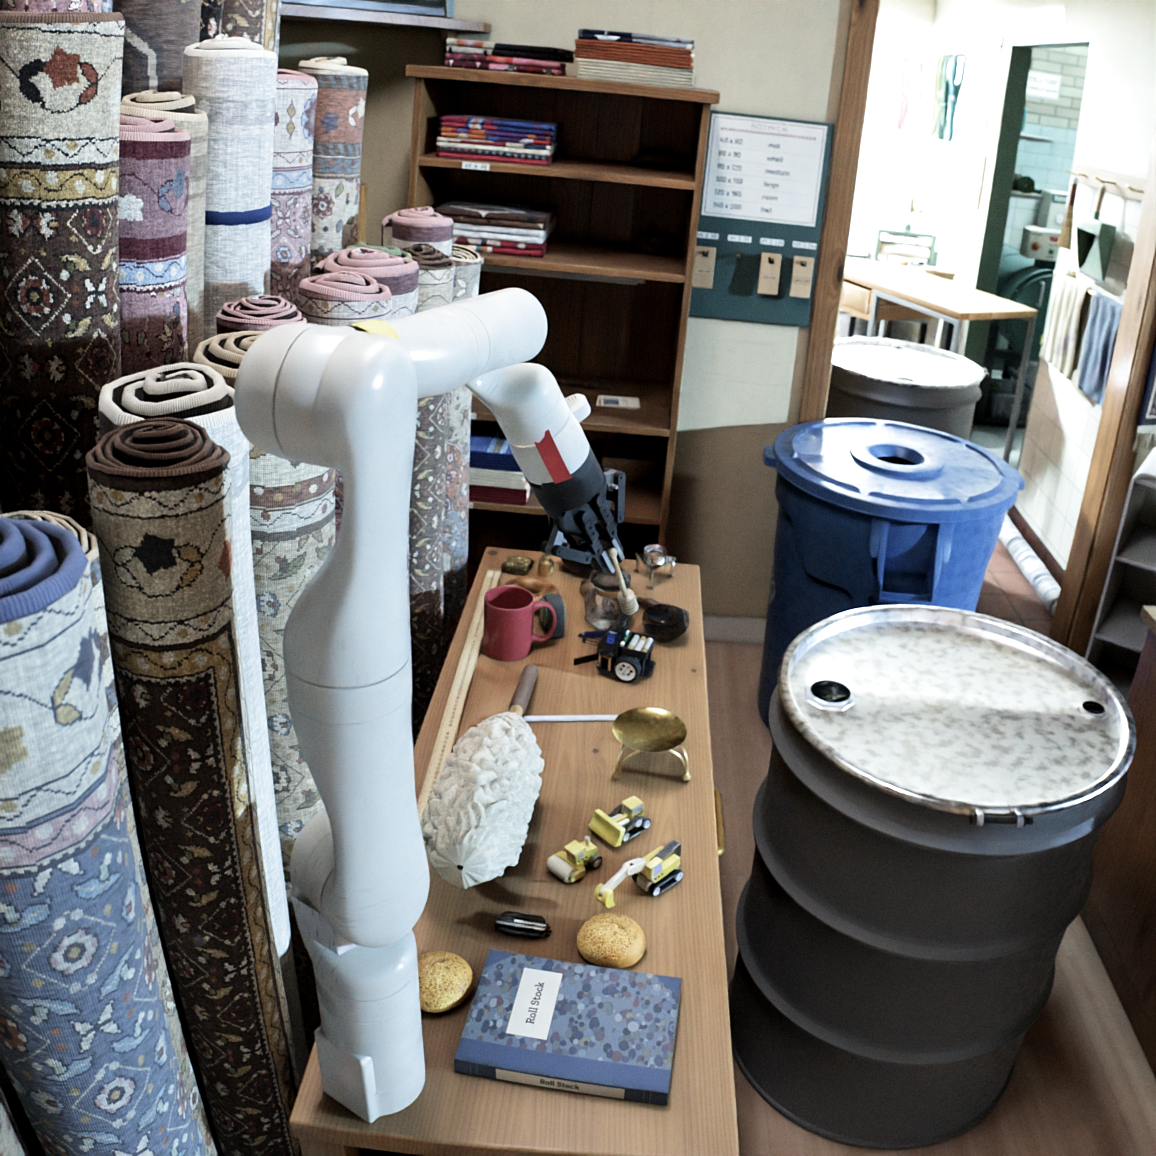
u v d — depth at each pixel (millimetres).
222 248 1192
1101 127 3956
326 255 1604
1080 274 4072
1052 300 4106
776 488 2842
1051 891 1501
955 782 1496
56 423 831
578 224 2978
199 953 773
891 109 6873
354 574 641
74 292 816
